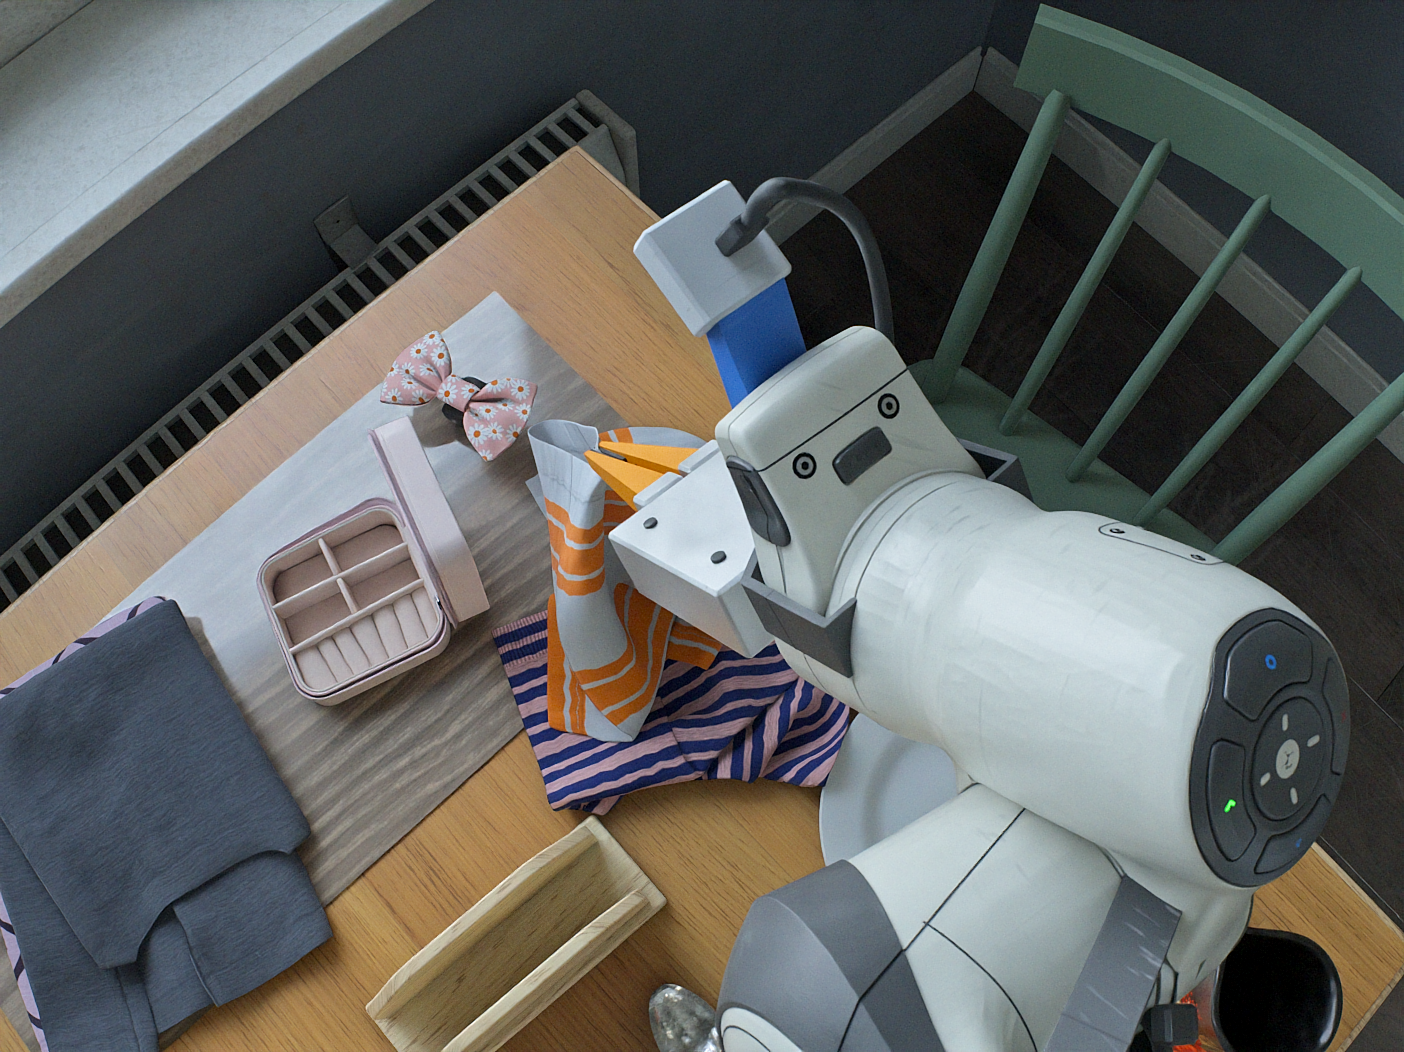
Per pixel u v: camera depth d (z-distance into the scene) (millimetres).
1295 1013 561
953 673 334
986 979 318
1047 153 876
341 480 788
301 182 914
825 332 1654
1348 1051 1337
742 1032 335
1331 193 761
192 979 673
